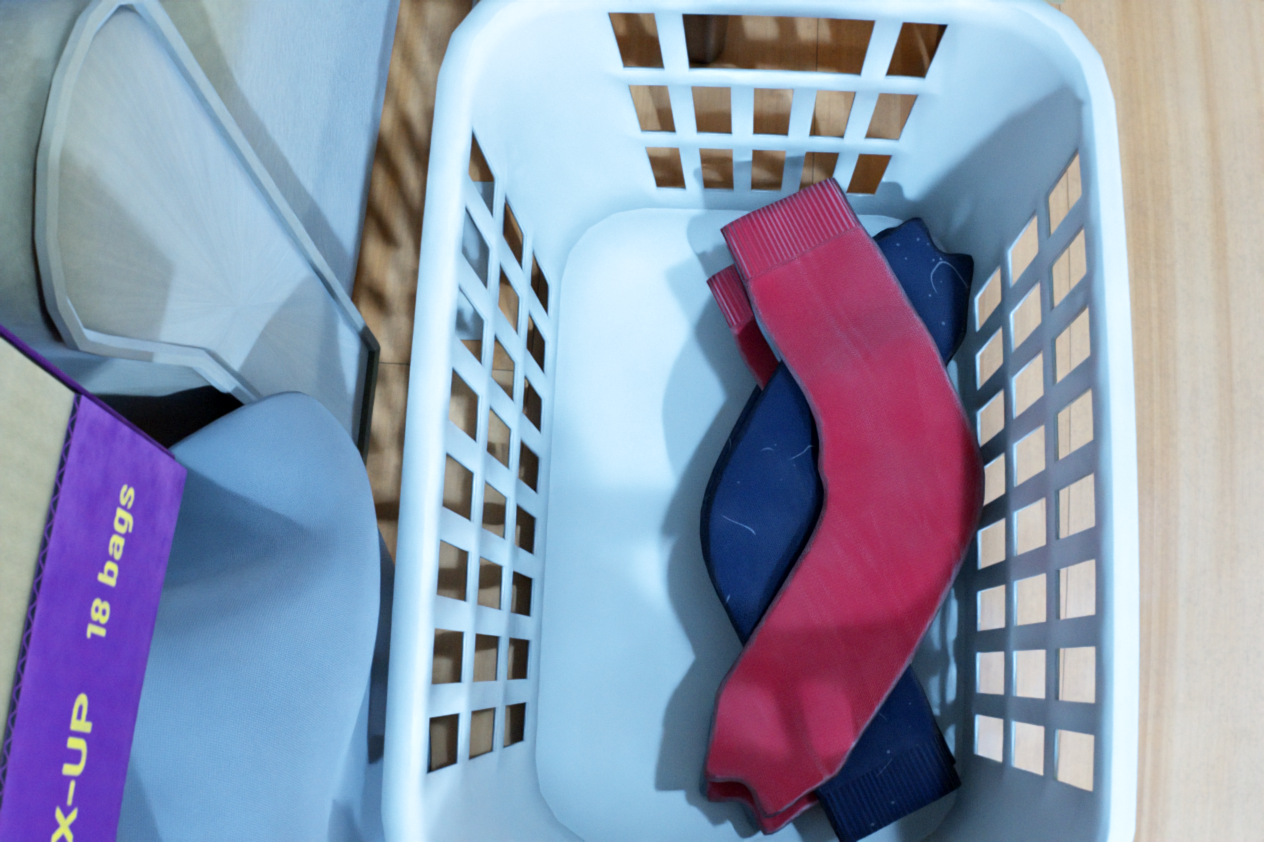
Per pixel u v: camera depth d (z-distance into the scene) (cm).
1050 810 77.2
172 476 46.6
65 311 47.2
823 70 107.0
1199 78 105.7
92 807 42.7
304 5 76.9
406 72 108.6
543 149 93.1
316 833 56.6
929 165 96.1
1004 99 86.4
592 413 101.5
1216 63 105.9
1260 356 100.4
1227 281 101.8
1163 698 95.3
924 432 90.5
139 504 44.1
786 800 86.2
